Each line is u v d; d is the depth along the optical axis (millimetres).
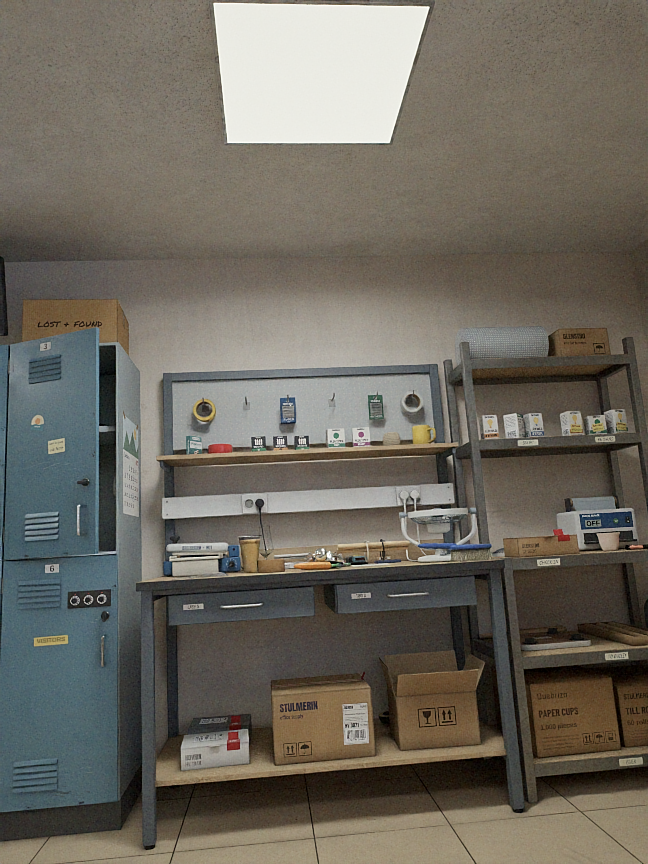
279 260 3116
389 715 2500
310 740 2223
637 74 2009
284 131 2162
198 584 2194
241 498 2775
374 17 1717
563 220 2917
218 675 2743
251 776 2142
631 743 2382
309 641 2799
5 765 2199
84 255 2982
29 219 2643
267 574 2220
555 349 2916
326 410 2958
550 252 3241
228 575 2329
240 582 2206
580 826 2046
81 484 2255
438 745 2284
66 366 2358
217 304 3049
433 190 2604
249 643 2777
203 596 2232
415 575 2294
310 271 3118
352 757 2227
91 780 2212
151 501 2855
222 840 2097
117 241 2869
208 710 2714
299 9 1677
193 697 2719
